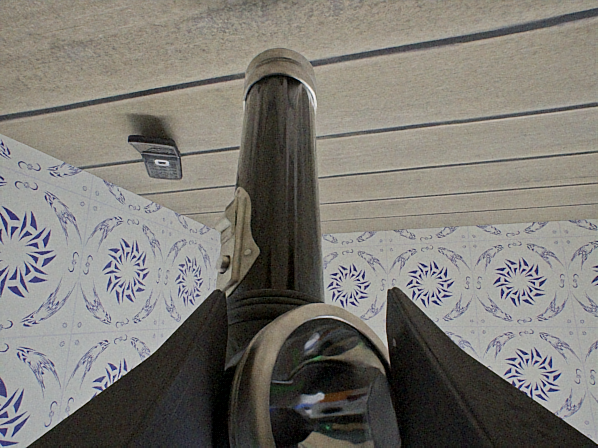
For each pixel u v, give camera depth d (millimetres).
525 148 390
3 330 352
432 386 63
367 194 543
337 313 94
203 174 466
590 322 644
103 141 376
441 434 60
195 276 685
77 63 259
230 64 260
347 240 792
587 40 237
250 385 71
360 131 356
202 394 73
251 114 157
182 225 654
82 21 222
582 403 622
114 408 53
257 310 100
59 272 412
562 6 211
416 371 70
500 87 285
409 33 231
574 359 639
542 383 643
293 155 139
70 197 432
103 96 298
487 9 212
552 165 435
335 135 364
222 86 286
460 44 240
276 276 108
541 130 352
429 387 64
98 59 255
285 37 235
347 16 218
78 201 443
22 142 378
